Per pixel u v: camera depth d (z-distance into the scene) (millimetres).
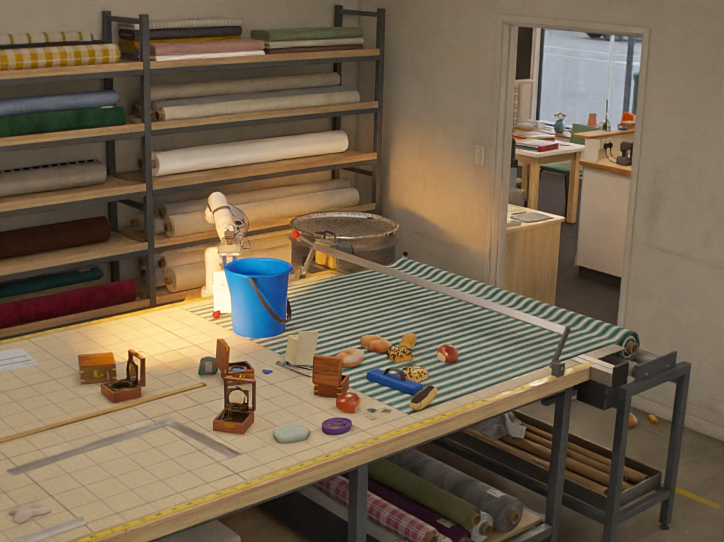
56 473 3179
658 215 5705
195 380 3906
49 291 5901
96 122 5661
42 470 3194
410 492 4230
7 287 5797
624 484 4593
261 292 4280
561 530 4709
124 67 5669
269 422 3576
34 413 3585
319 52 6494
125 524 2909
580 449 4919
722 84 5284
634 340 4485
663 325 5797
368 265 4856
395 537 3986
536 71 12868
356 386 3890
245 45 6172
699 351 5649
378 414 3660
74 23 5909
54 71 5414
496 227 6644
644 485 4596
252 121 6290
